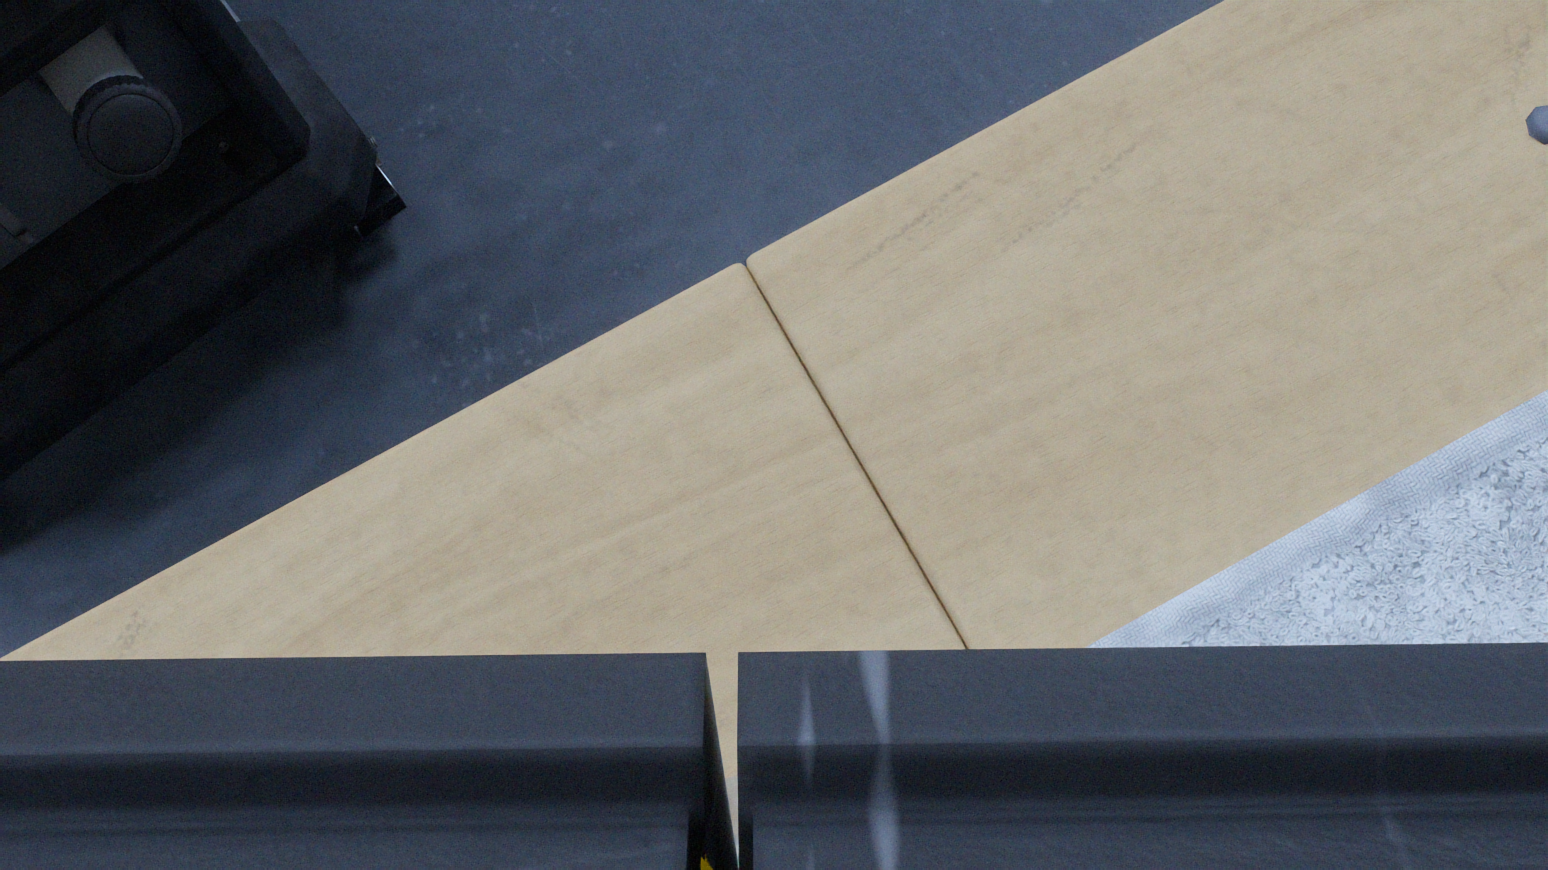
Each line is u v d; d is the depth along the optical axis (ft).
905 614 1.308
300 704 0.187
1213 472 1.314
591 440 1.370
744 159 4.374
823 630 1.310
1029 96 4.342
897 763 0.182
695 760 0.181
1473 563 1.262
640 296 4.300
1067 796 0.183
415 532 1.364
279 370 4.344
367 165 4.116
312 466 4.265
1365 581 1.266
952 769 0.182
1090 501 1.317
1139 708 0.186
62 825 0.182
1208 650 0.196
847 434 1.353
